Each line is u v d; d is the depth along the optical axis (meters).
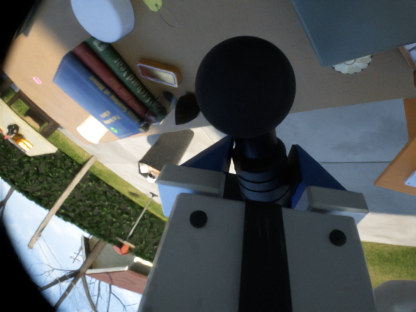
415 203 1.643
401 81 0.261
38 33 0.449
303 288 0.061
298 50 0.284
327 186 0.104
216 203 0.080
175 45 0.350
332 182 0.107
